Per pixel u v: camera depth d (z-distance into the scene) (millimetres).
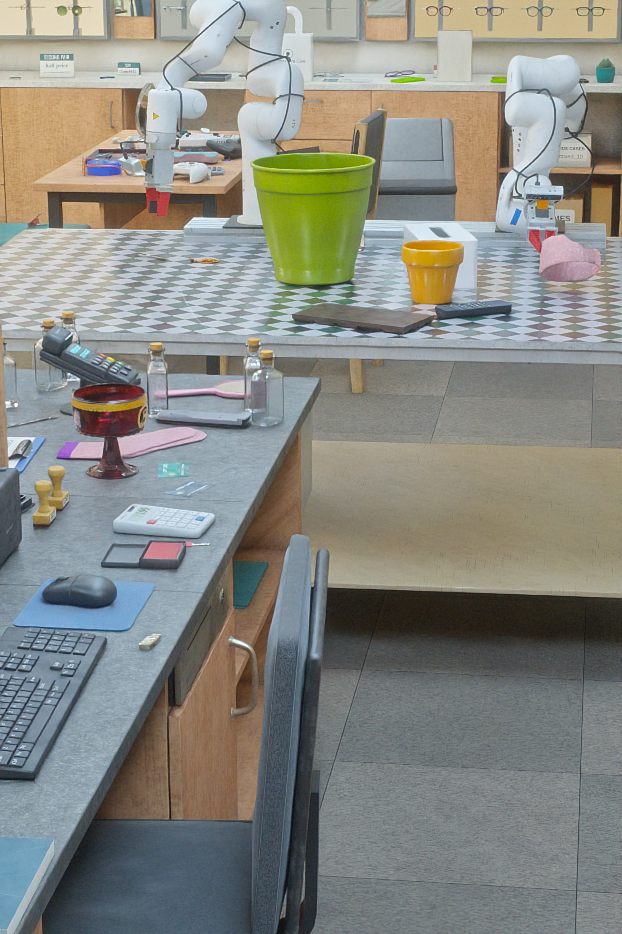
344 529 5024
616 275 5079
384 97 9054
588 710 4537
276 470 3777
